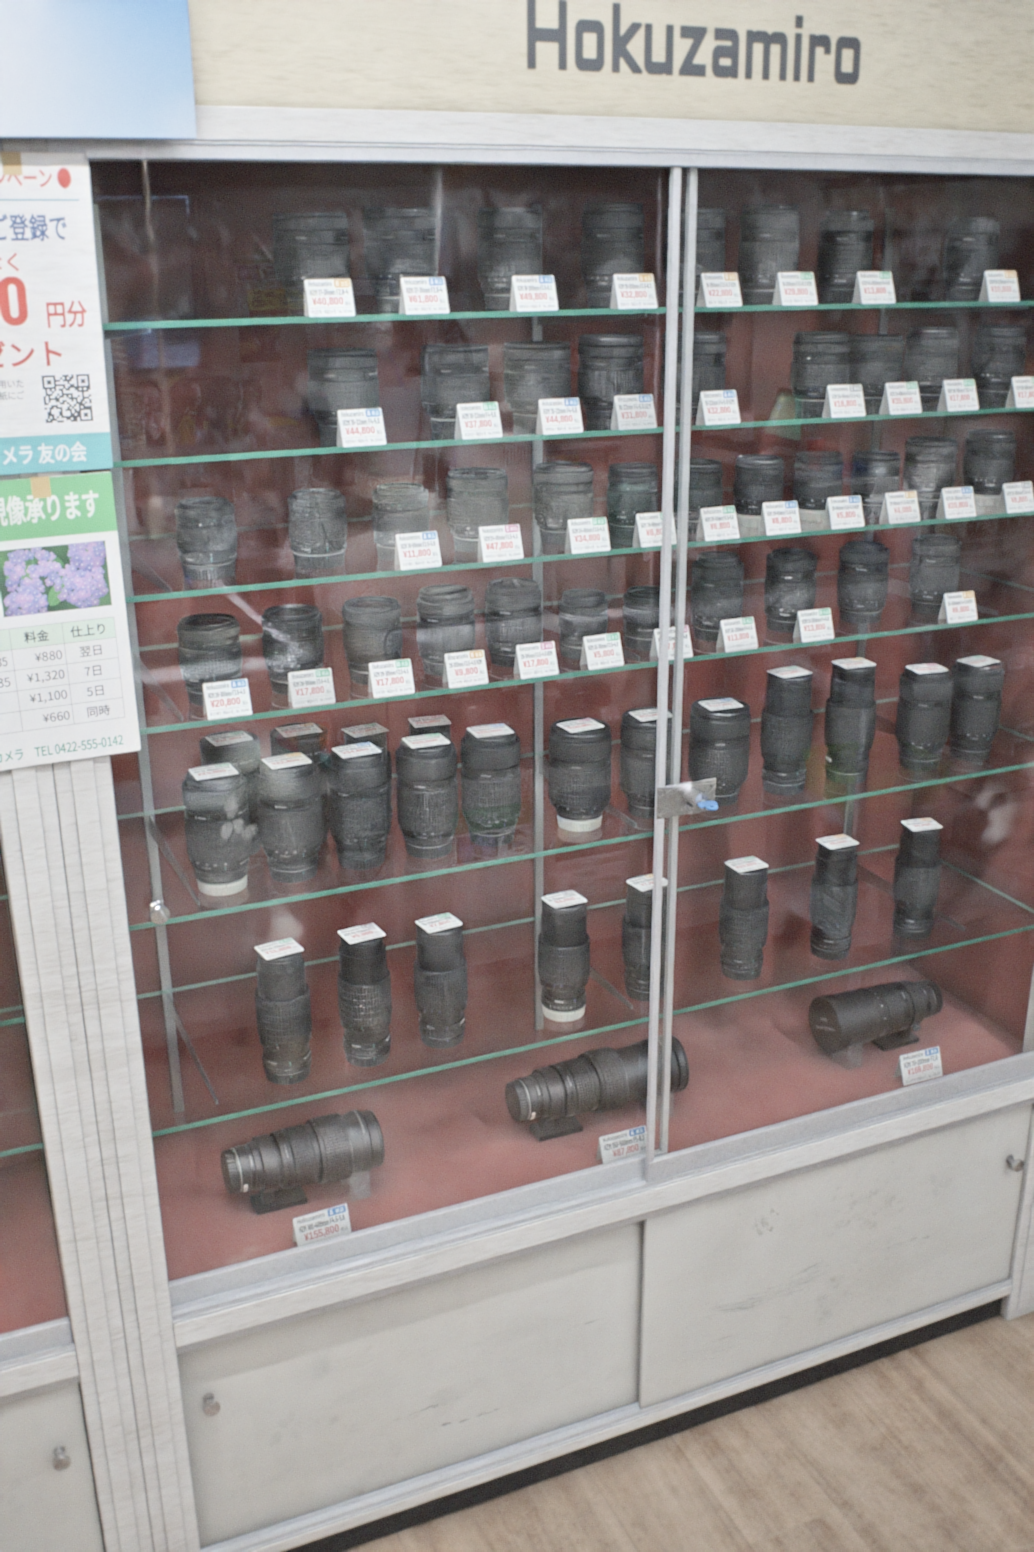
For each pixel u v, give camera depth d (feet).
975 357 6.721
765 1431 7.530
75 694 5.020
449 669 5.836
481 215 5.537
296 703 5.602
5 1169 6.972
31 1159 7.033
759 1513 7.031
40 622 4.898
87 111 4.411
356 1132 6.680
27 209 4.496
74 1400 5.945
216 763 6.016
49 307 4.609
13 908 5.181
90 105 4.410
